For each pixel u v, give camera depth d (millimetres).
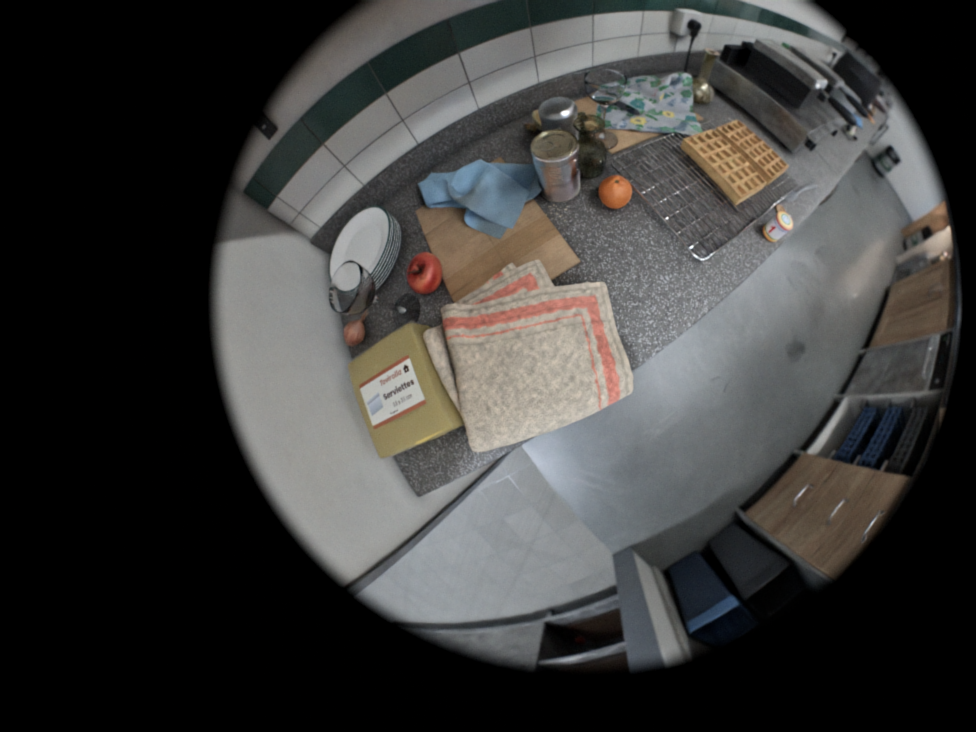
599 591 906
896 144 1331
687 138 446
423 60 271
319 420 231
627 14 362
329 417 254
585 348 358
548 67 434
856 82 542
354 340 359
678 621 498
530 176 443
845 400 1056
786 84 402
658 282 413
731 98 538
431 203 433
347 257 393
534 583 922
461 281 412
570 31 365
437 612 749
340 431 261
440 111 390
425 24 212
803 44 585
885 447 619
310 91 162
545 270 401
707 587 641
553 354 355
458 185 443
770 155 446
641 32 427
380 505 236
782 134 480
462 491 446
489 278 412
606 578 939
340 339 377
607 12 344
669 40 476
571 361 353
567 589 911
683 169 476
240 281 152
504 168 457
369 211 406
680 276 416
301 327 278
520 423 325
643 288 411
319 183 308
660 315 400
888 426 650
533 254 422
